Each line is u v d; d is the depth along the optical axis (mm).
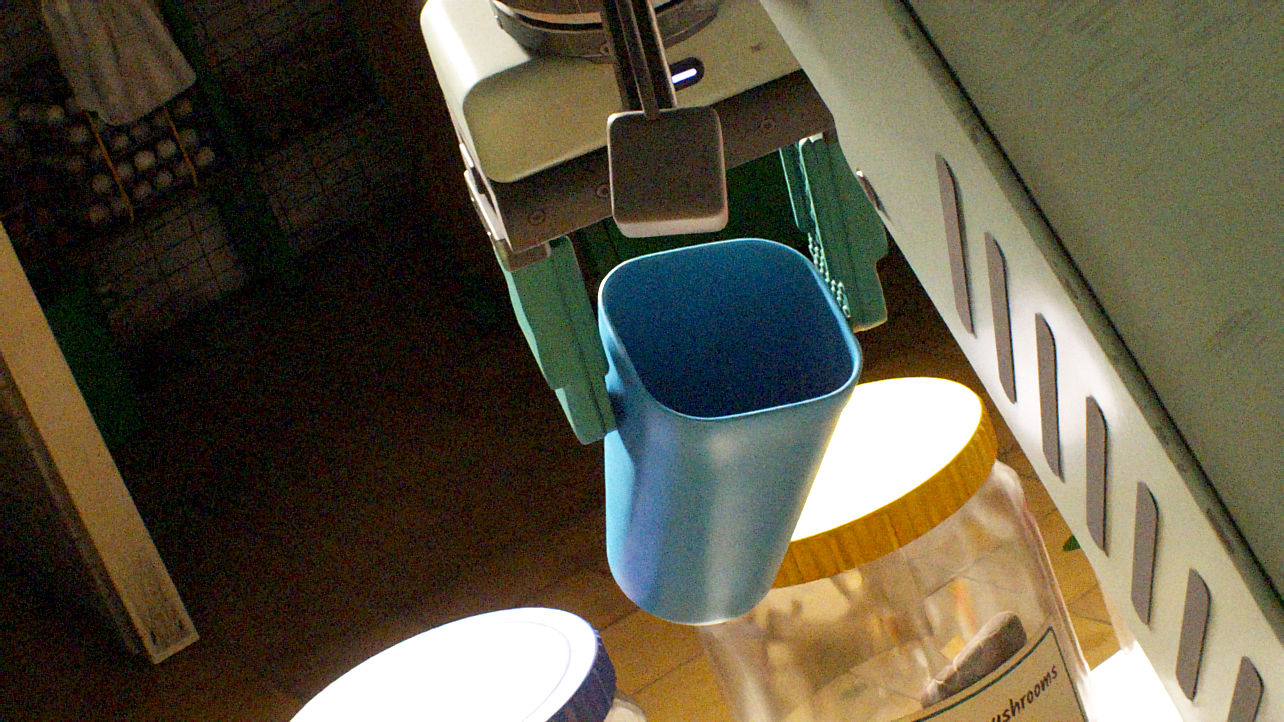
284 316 5203
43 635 4043
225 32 5458
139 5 4972
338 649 3550
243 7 5470
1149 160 161
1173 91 161
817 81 229
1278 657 159
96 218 5094
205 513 4284
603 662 768
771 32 625
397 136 4494
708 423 678
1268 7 161
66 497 3693
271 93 5224
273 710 3442
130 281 5420
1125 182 162
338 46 5333
